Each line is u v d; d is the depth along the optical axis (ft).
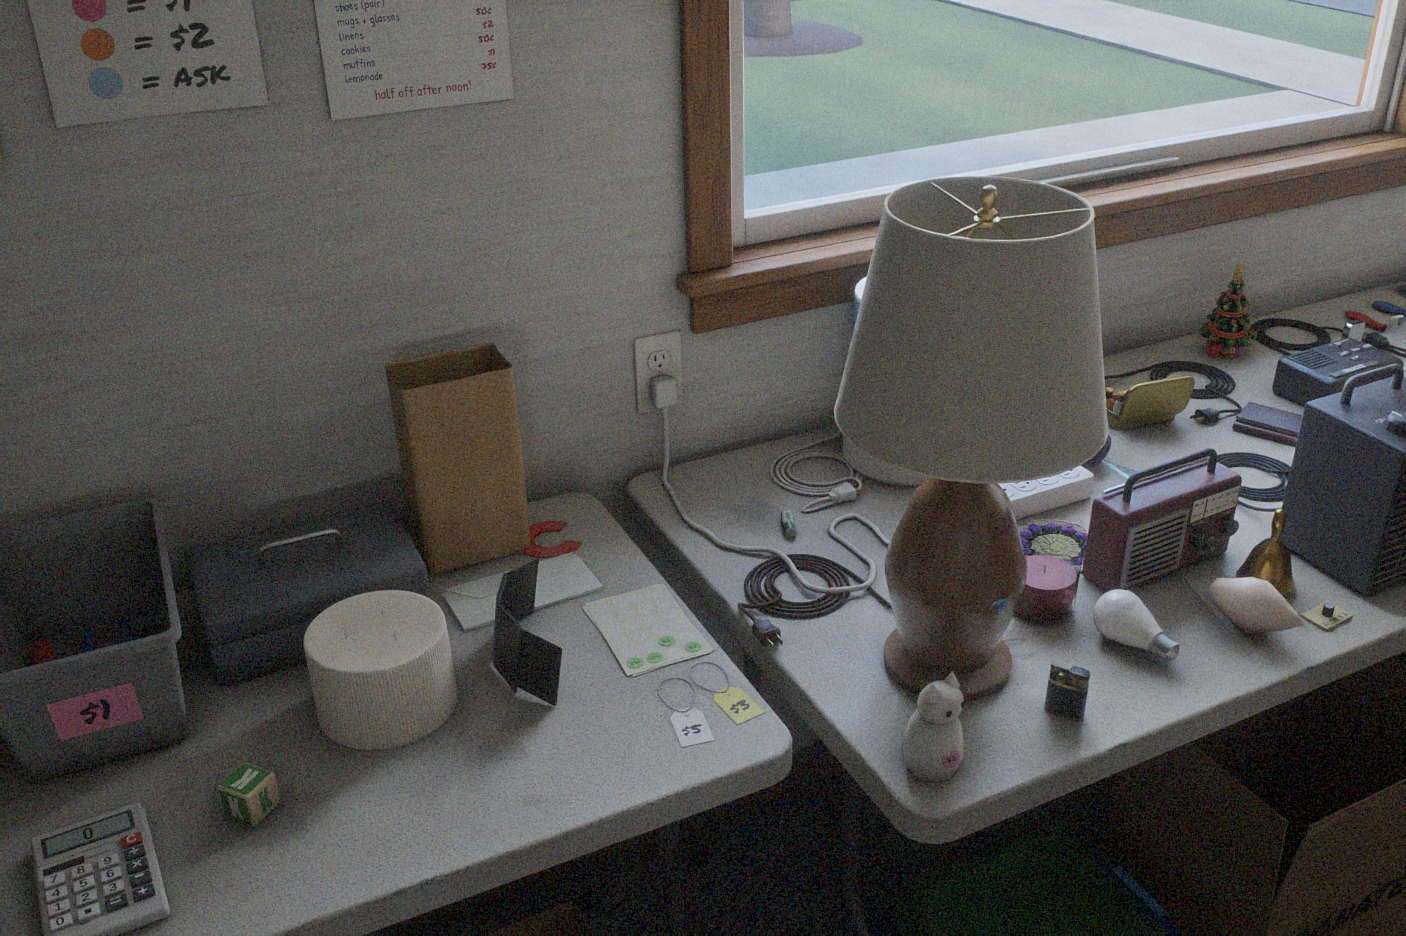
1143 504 4.962
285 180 4.774
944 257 3.677
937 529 4.287
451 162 5.028
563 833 4.036
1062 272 3.690
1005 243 3.614
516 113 5.057
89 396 4.799
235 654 4.635
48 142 4.362
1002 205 4.194
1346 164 7.152
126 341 4.772
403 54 4.757
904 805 4.118
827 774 7.632
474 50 4.867
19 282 4.515
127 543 4.917
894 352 3.860
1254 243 7.316
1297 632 4.855
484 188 5.135
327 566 4.857
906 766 4.262
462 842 3.997
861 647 4.826
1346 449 4.926
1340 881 5.916
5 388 4.651
